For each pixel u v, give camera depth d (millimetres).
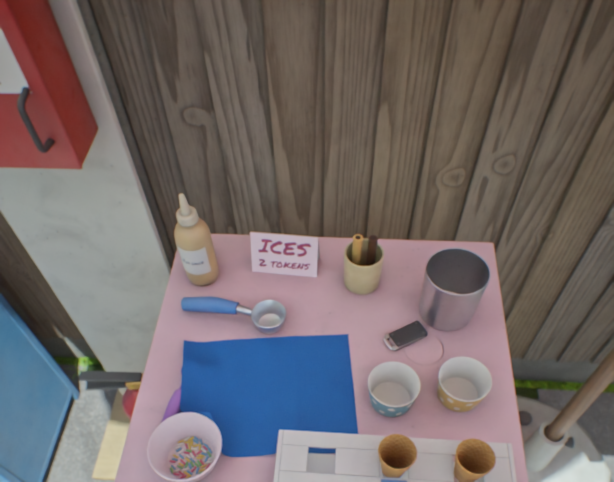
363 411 842
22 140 801
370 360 891
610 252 1237
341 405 848
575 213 1146
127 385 1332
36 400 1546
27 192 1024
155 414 854
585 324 1456
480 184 1103
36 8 701
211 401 860
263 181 1148
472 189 1113
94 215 1061
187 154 1100
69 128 798
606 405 1708
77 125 821
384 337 907
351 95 966
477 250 1010
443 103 962
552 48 873
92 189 1005
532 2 815
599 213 1148
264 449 813
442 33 870
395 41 879
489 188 1112
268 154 1092
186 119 1034
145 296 1271
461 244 1020
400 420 832
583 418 1688
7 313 1391
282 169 1110
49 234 1118
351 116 1001
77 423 1749
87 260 1178
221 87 970
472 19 843
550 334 1514
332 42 887
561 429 1286
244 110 1009
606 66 890
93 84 827
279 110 999
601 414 1692
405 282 976
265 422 838
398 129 1016
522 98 946
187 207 860
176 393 842
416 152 1059
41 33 715
